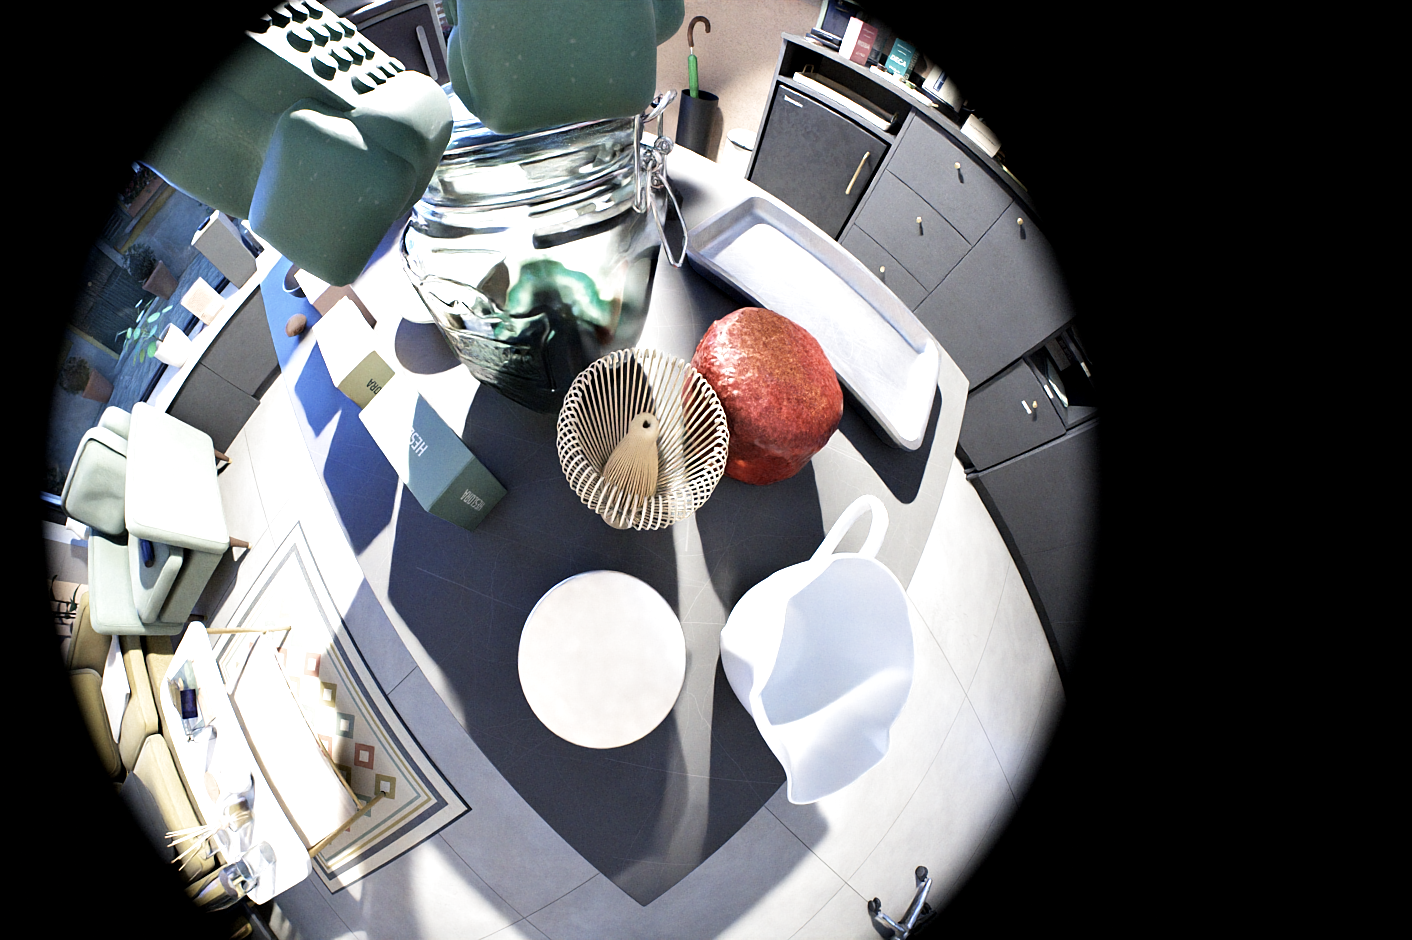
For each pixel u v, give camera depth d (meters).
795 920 0.556
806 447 0.136
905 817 0.601
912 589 0.838
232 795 0.406
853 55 0.353
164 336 0.737
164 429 0.757
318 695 0.900
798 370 0.139
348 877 0.696
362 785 0.812
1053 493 0.491
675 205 0.102
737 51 0.759
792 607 0.164
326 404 0.231
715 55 0.838
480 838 0.763
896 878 0.516
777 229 0.244
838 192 0.742
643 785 0.151
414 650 0.179
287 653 0.944
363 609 0.977
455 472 0.142
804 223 0.224
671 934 0.611
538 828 0.769
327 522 1.067
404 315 0.216
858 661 0.119
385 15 0.138
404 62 0.194
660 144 0.084
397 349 0.237
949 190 0.415
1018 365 0.495
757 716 0.090
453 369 0.226
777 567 0.176
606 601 0.130
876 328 0.210
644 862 0.136
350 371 0.164
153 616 0.655
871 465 0.185
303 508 1.091
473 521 0.186
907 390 0.193
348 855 0.727
